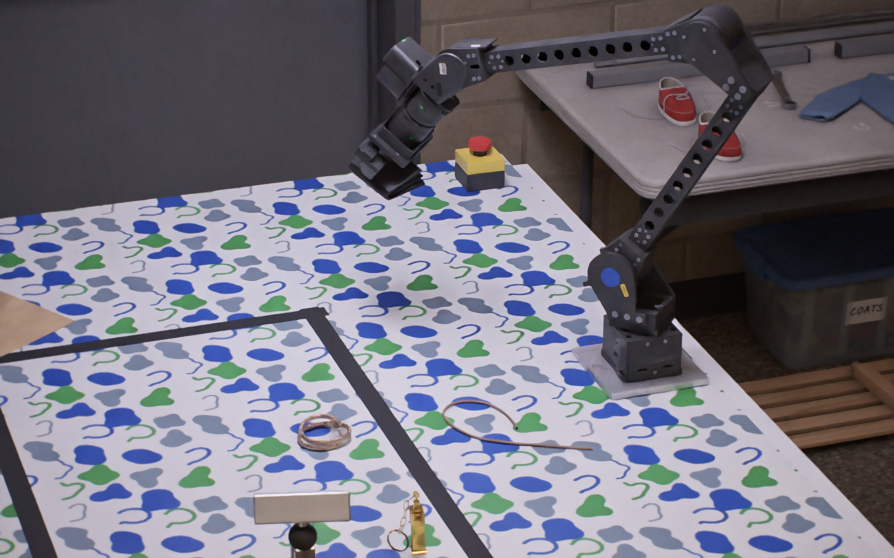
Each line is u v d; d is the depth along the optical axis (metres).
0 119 5.216
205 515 3.228
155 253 3.966
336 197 4.172
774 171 4.765
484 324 3.737
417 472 3.331
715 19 3.301
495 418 3.469
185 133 5.368
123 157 5.344
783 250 5.580
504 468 3.342
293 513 2.275
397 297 3.821
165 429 3.438
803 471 3.342
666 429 3.441
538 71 5.223
